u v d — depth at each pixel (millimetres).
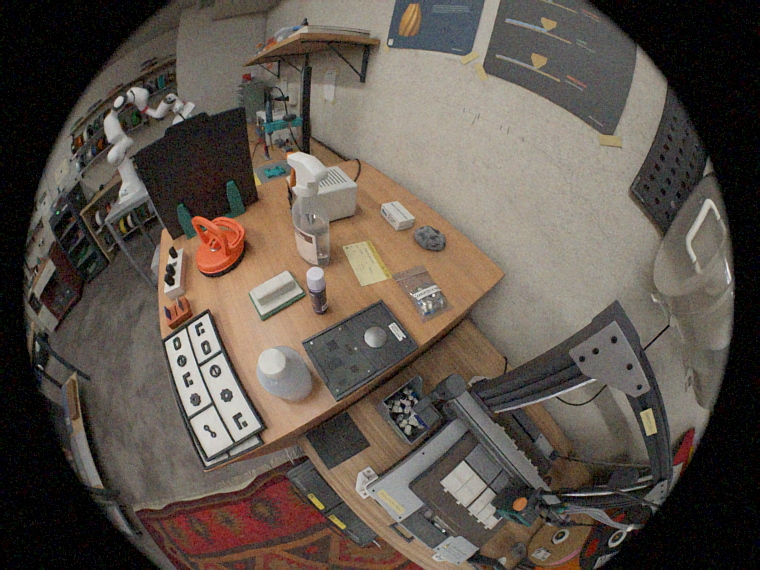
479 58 257
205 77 789
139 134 881
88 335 729
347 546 588
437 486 293
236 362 283
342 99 655
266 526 575
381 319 351
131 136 805
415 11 236
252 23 588
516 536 241
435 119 445
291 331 329
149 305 1146
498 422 375
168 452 642
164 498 406
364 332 334
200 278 351
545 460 313
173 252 327
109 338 851
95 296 958
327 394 284
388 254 451
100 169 657
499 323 588
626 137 130
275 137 834
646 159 109
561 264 369
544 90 210
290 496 735
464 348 585
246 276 372
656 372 176
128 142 466
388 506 287
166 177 274
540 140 285
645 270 195
